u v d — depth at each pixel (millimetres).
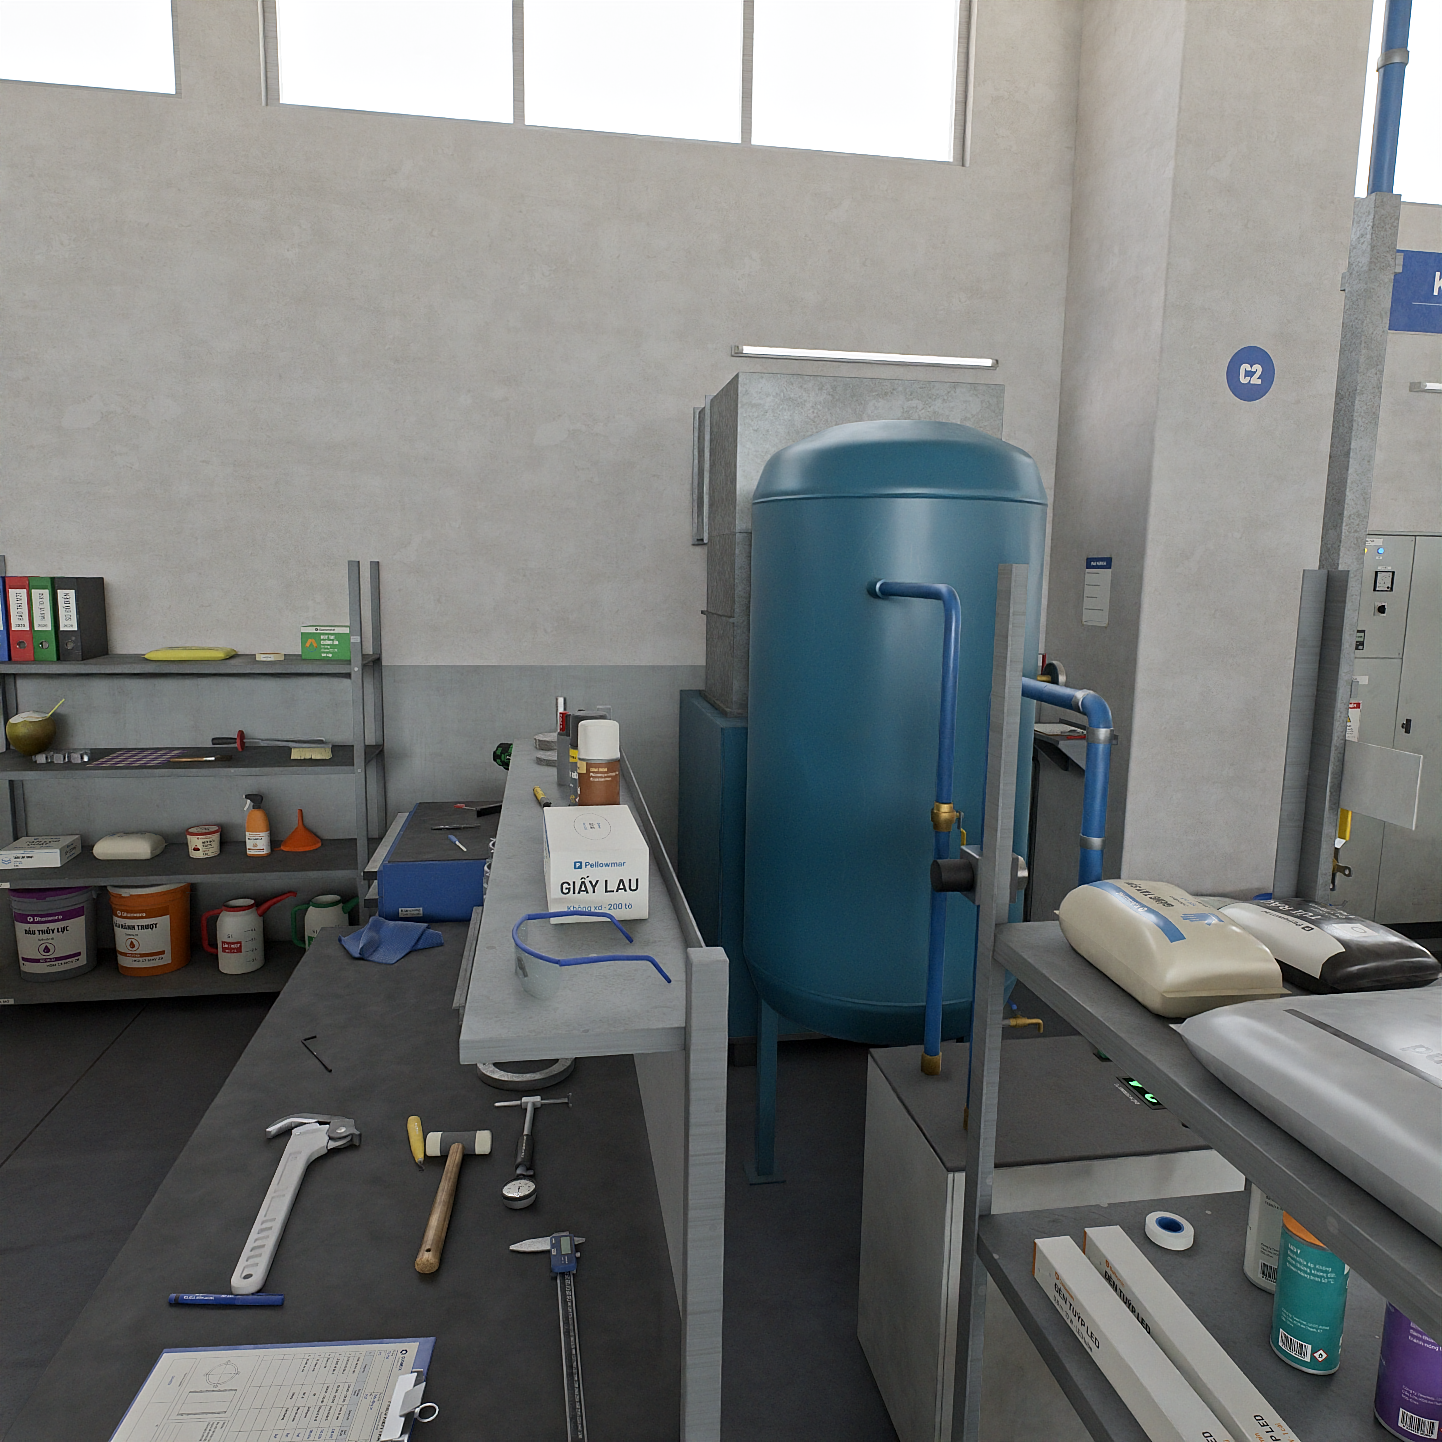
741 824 3539
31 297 4007
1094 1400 1035
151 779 4331
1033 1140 1869
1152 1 4009
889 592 2319
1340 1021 831
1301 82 3915
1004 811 1258
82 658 3887
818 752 2569
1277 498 4142
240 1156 1607
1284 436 4109
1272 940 1121
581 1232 1437
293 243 4135
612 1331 1251
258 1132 1675
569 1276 1340
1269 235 3980
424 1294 1309
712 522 4117
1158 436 4019
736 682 3701
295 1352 1205
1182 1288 1200
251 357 4168
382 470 4312
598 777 1544
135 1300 1290
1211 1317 1154
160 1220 1448
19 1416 1113
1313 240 4013
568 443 4422
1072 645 4652
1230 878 4353
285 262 4140
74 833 4310
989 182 4567
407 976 2320
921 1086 2059
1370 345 1371
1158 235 3981
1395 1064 753
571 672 4562
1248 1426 951
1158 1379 1005
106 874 3910
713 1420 998
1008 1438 1882
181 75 3987
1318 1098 759
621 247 4346
